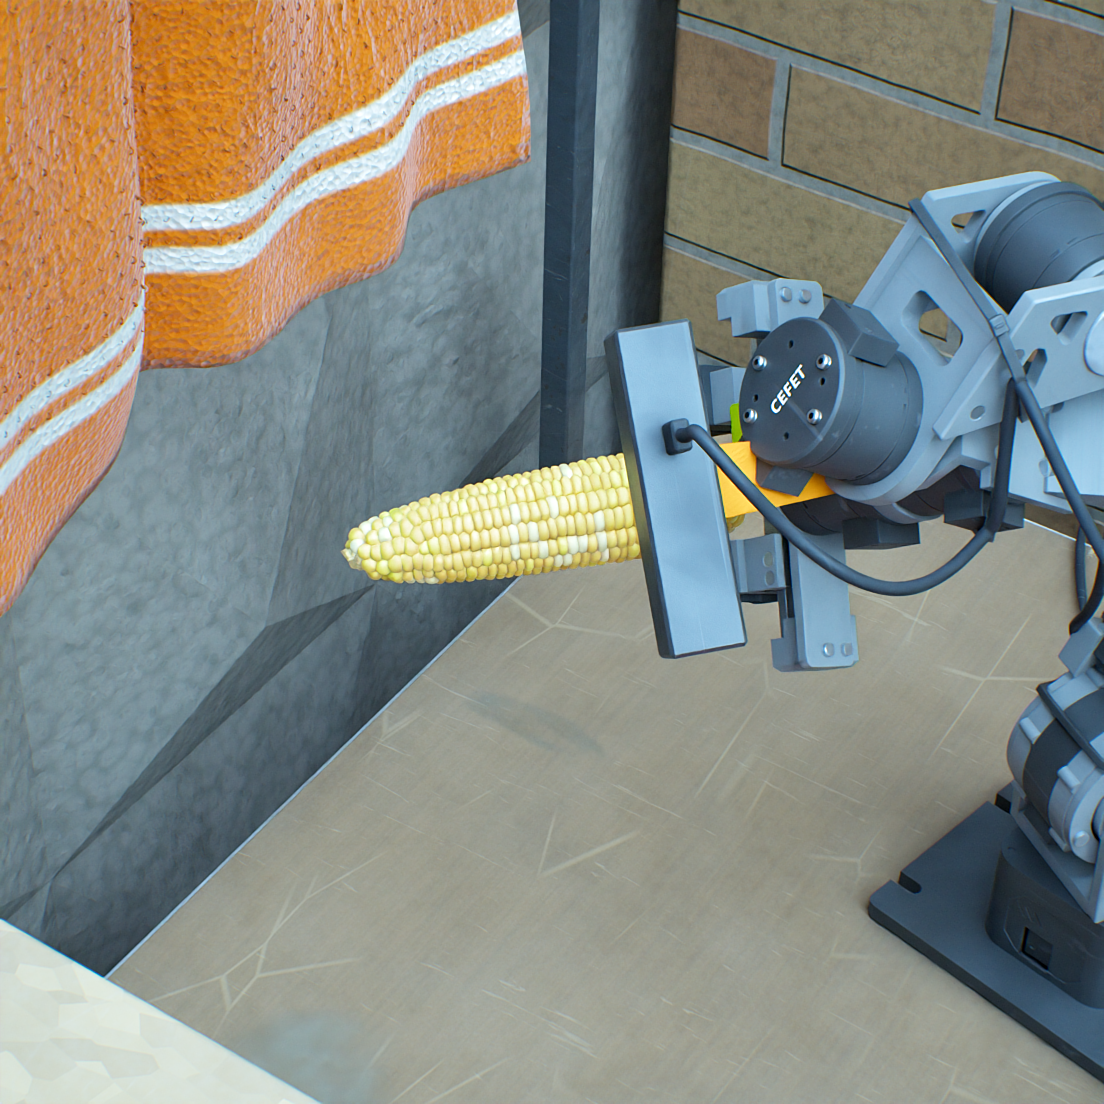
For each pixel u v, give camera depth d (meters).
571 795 1.368
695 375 0.967
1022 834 1.261
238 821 1.521
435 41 0.898
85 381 0.783
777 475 0.983
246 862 1.326
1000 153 1.460
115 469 1.278
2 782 1.304
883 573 1.511
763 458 0.979
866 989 1.272
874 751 1.398
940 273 0.988
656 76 1.647
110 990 0.205
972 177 1.479
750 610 1.483
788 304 1.094
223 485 1.353
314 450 1.421
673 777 1.380
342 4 0.843
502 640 1.459
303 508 1.426
